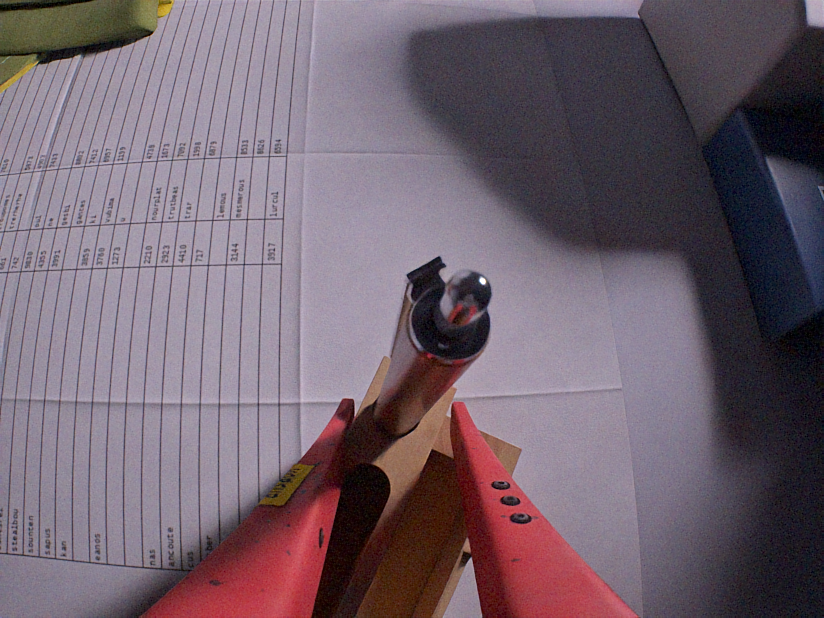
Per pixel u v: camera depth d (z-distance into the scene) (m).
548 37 0.279
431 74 0.256
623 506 0.195
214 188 0.220
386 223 0.224
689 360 0.221
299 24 0.259
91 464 0.176
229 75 0.242
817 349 0.234
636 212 0.244
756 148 0.215
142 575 0.165
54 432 0.177
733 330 0.230
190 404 0.189
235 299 0.205
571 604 0.061
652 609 0.183
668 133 0.266
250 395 0.193
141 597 0.162
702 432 0.210
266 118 0.235
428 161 0.237
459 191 0.233
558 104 0.260
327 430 0.125
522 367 0.210
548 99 0.260
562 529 0.190
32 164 0.214
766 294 0.218
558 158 0.247
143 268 0.204
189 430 0.186
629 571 0.187
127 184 0.216
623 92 0.272
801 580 0.191
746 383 0.221
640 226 0.241
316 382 0.198
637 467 0.202
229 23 0.254
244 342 0.200
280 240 0.215
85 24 0.228
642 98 0.272
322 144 0.233
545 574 0.069
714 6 0.222
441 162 0.238
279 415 0.192
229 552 0.071
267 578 0.066
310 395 0.196
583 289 0.225
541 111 0.256
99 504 0.171
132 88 0.234
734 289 0.237
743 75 0.213
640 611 0.181
